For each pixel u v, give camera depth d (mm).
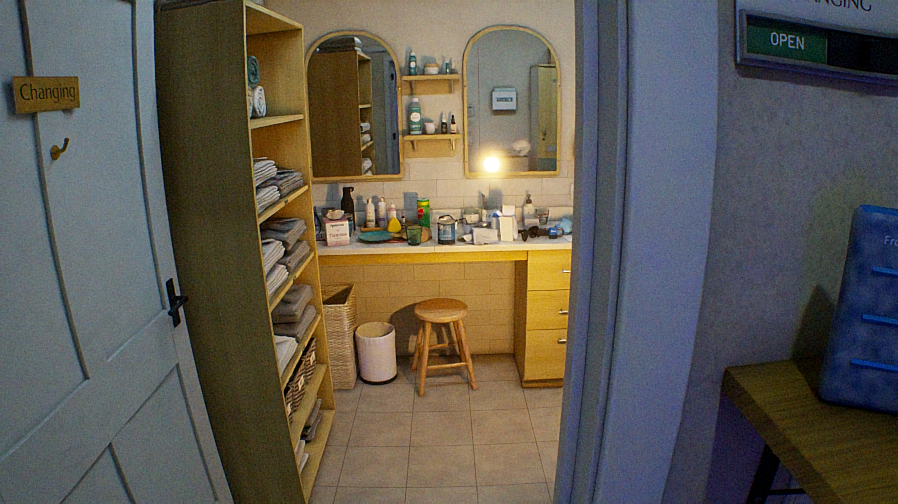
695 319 378
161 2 1592
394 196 3055
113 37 1153
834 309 395
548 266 2687
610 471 418
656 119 334
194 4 1498
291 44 2078
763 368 397
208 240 1599
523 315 2872
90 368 1067
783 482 452
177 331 1548
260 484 1887
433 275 3199
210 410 1785
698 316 378
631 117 337
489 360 3276
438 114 2923
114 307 1216
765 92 342
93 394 1067
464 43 2810
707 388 412
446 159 2998
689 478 442
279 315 2091
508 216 2681
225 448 1836
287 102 2150
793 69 332
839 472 262
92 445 1031
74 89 995
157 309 1451
